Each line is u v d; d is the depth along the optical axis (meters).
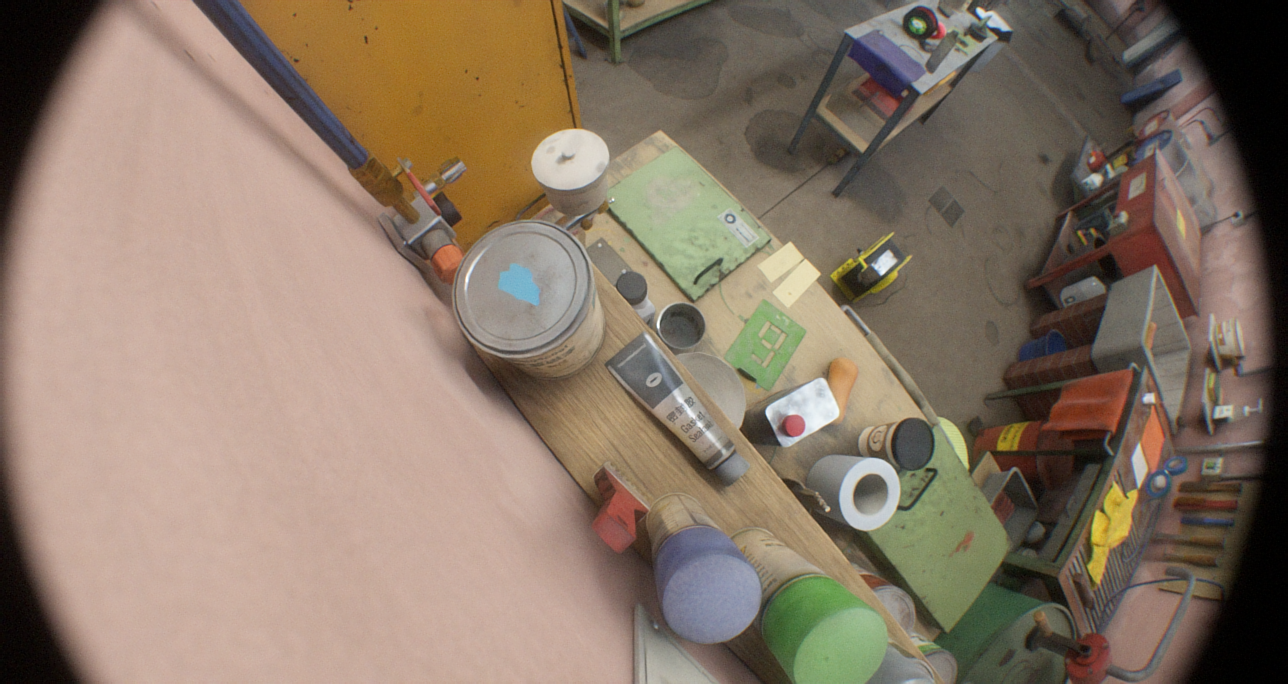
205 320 0.075
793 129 1.775
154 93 0.074
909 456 0.581
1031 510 1.087
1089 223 1.425
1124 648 0.437
